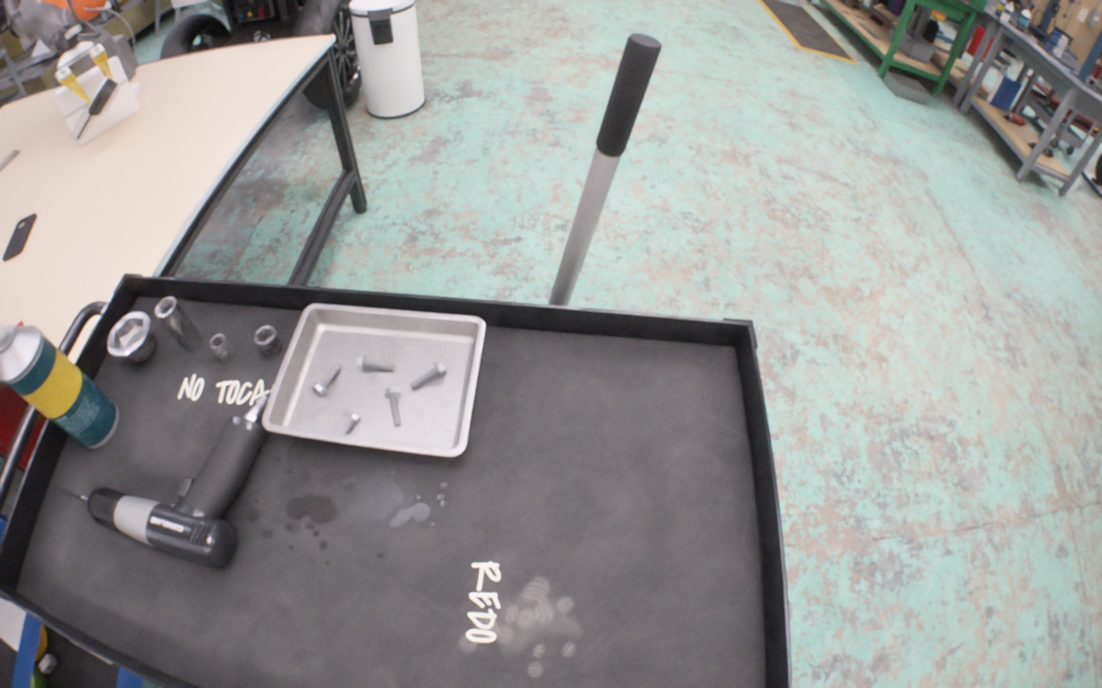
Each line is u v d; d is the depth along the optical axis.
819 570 1.188
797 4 4.338
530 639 0.376
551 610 0.392
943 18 5.571
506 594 0.399
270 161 2.145
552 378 0.530
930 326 1.738
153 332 0.533
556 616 0.389
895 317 1.753
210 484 0.397
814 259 1.911
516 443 0.485
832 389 1.543
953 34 5.210
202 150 0.982
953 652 0.999
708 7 3.799
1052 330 1.784
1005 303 1.862
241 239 1.826
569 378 0.531
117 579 0.354
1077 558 1.112
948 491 1.315
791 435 1.440
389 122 2.343
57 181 0.937
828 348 1.644
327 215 1.594
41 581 0.328
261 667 0.335
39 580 0.328
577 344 0.557
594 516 0.445
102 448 0.434
